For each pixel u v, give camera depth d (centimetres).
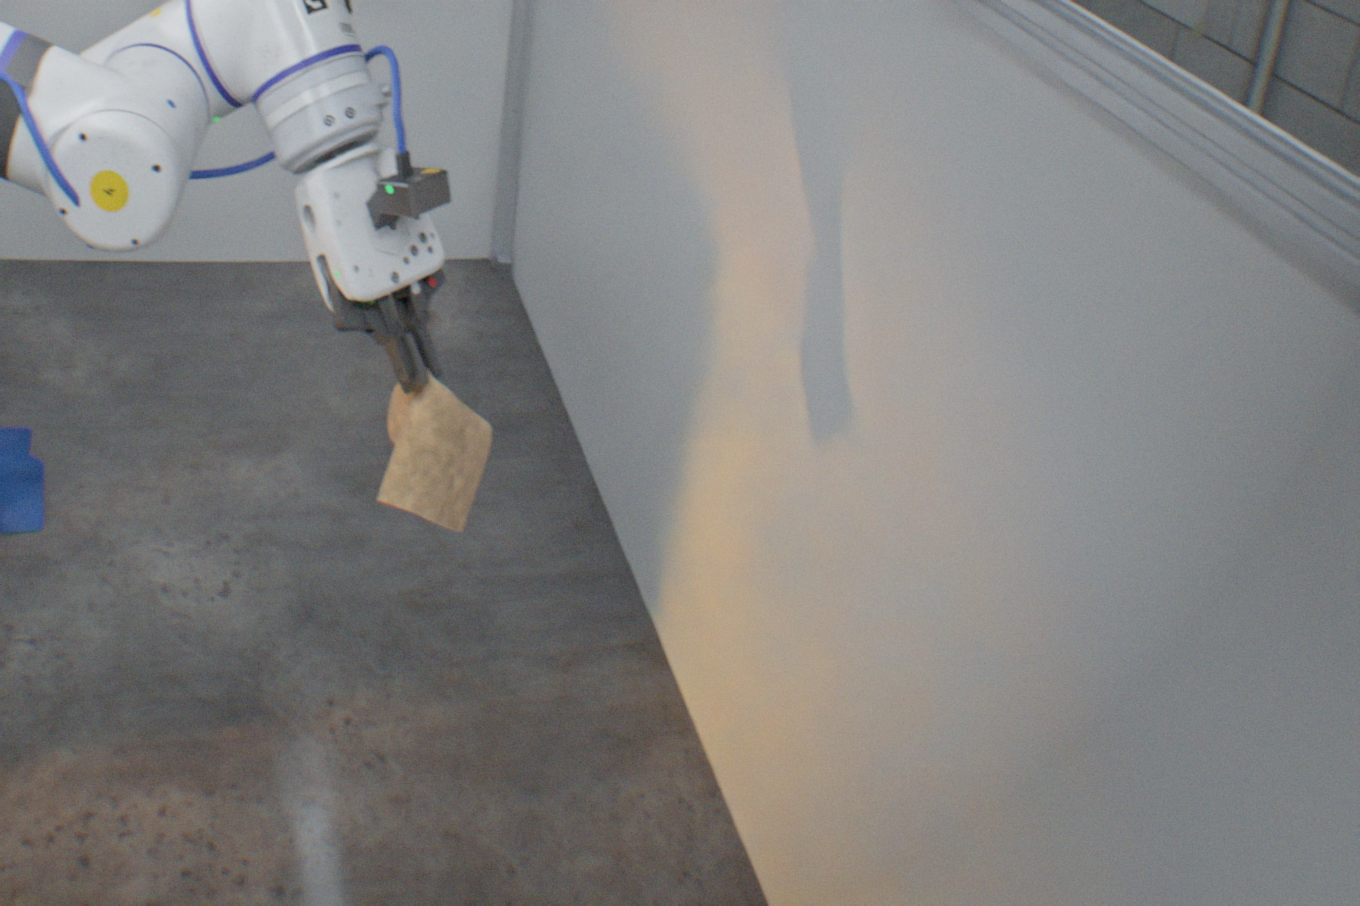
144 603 136.9
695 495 130.6
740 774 114.8
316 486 159.3
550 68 191.9
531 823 114.3
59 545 143.6
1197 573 59.5
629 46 156.3
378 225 97.1
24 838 106.3
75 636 130.8
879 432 94.1
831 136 104.2
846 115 101.8
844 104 102.2
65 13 191.5
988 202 81.4
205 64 100.1
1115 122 68.8
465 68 206.3
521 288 206.5
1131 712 63.4
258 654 131.9
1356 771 49.0
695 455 131.1
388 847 110.6
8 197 198.5
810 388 106.1
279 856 108.4
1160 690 61.3
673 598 135.2
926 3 90.0
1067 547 70.5
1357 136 130.2
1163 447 63.0
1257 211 54.1
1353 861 48.9
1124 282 67.3
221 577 142.3
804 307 108.0
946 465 84.6
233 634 134.2
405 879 107.4
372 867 108.3
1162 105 61.2
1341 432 51.2
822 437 103.4
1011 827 73.0
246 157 203.9
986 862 75.2
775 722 108.3
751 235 119.6
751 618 115.0
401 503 93.9
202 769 116.7
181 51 99.2
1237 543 57.0
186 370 179.6
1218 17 153.4
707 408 128.5
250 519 152.2
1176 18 161.3
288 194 207.2
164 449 162.8
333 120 97.4
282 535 150.2
